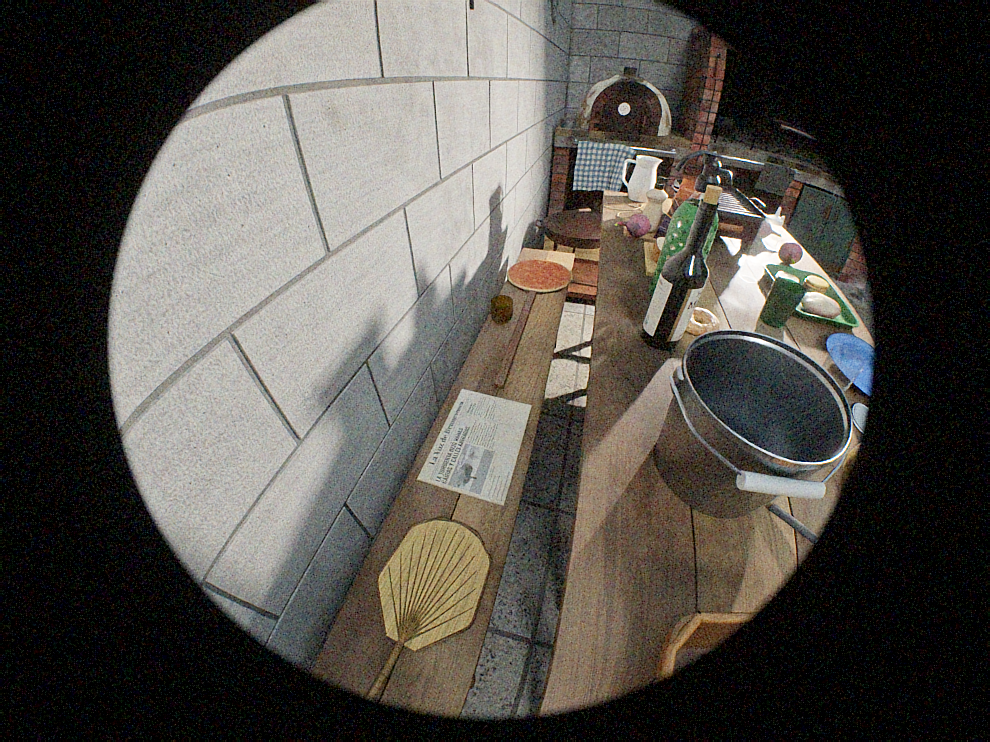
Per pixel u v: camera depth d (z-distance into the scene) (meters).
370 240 0.566
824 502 0.375
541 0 1.358
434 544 0.622
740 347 0.411
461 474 0.736
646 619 0.304
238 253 0.335
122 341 0.229
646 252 0.922
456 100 0.769
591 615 0.311
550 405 1.452
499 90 1.056
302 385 0.469
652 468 0.441
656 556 0.353
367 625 0.513
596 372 0.583
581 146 2.326
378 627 0.511
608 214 1.206
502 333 1.132
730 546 0.354
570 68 2.659
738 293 0.790
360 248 0.544
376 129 0.514
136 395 0.247
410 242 0.703
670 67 2.425
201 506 0.325
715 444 0.312
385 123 0.532
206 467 0.330
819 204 2.095
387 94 0.517
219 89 0.256
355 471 0.646
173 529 0.284
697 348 0.400
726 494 0.336
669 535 0.371
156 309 0.259
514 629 0.837
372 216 0.557
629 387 0.555
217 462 0.344
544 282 1.360
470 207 1.013
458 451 0.781
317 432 0.517
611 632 0.297
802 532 0.340
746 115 2.407
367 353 0.620
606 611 0.313
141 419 0.253
